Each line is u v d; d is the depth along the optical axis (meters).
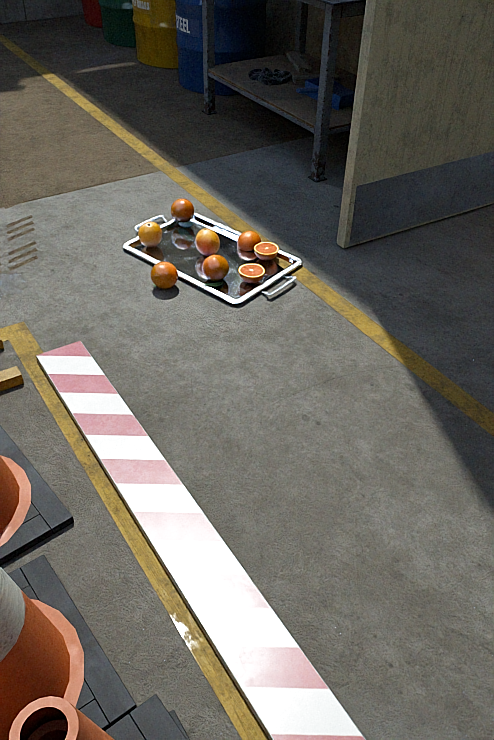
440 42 1.847
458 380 1.660
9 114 3.007
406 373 1.677
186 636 1.131
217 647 1.100
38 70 3.507
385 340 1.778
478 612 1.178
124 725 0.960
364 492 1.380
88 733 0.524
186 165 2.621
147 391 1.604
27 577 1.189
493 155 2.240
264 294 1.936
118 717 1.012
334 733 1.001
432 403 1.593
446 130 2.057
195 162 2.648
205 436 1.493
